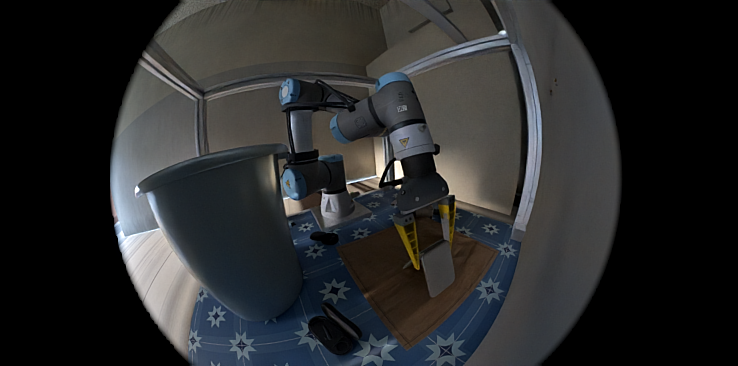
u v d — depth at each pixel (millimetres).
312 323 137
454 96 1649
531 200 208
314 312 168
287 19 1785
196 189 69
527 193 219
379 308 177
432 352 82
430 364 64
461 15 882
